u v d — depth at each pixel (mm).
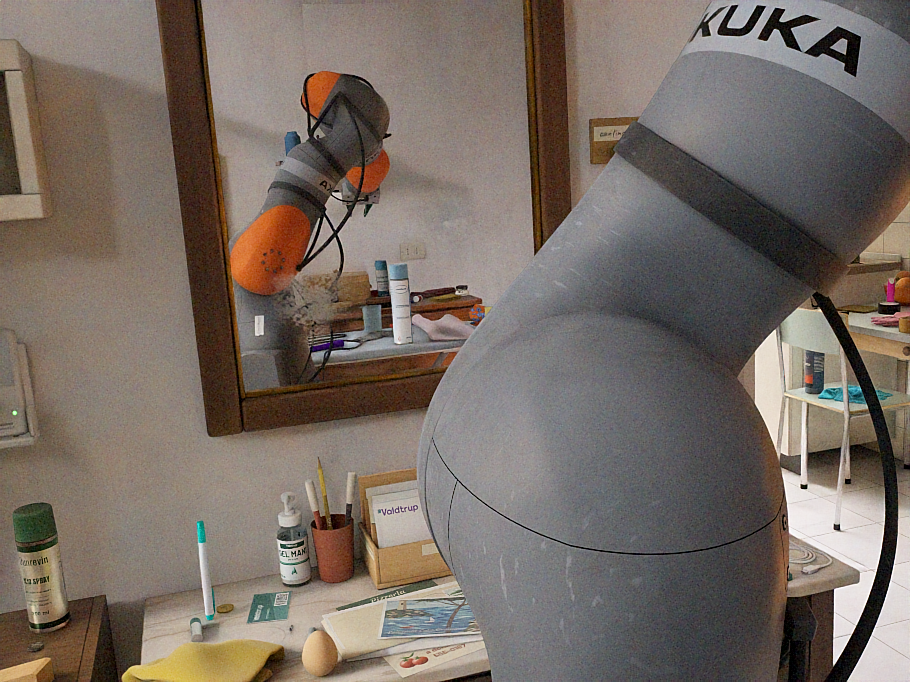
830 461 4021
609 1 1357
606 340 396
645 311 454
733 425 371
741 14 407
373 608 1190
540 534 357
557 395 373
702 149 406
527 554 361
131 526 1265
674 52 1404
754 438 374
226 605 1235
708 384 382
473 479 386
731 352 473
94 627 1160
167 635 1167
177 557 1292
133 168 1189
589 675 357
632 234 437
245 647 1057
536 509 358
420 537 1288
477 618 404
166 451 1263
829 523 3343
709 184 404
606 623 349
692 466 354
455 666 1054
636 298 453
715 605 351
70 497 1233
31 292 1176
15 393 1149
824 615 1246
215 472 1289
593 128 1368
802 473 3694
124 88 1170
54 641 1130
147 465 1258
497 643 387
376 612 1178
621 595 346
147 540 1275
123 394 1232
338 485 1350
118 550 1265
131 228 1201
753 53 395
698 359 396
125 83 1170
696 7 1403
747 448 368
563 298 451
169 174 1204
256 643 1076
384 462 1367
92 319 1204
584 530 348
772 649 377
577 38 1351
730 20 411
